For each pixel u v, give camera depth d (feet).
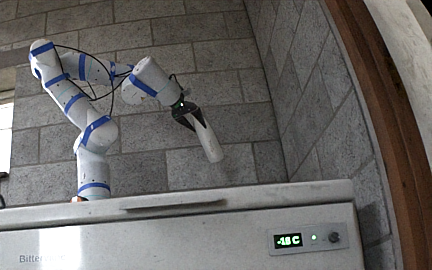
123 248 3.163
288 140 5.423
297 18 4.123
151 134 6.295
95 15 7.228
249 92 6.169
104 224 3.247
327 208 2.921
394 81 2.777
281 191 3.021
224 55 6.446
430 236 2.374
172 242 3.100
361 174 3.166
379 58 2.822
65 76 4.472
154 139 6.262
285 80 5.130
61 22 7.341
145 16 6.994
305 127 4.595
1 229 3.443
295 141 5.091
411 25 3.105
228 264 2.970
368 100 2.942
